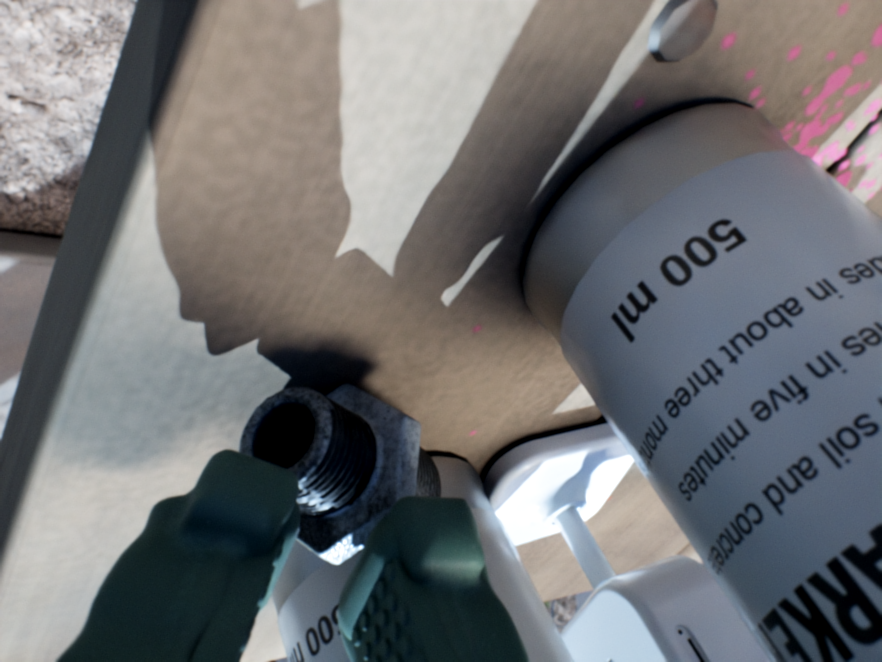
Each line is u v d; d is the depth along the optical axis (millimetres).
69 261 136
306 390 146
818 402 113
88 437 145
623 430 144
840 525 106
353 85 116
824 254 124
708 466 123
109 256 121
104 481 157
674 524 357
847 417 110
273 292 139
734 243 129
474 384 192
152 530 119
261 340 147
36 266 963
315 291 144
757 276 125
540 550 302
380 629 131
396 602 127
